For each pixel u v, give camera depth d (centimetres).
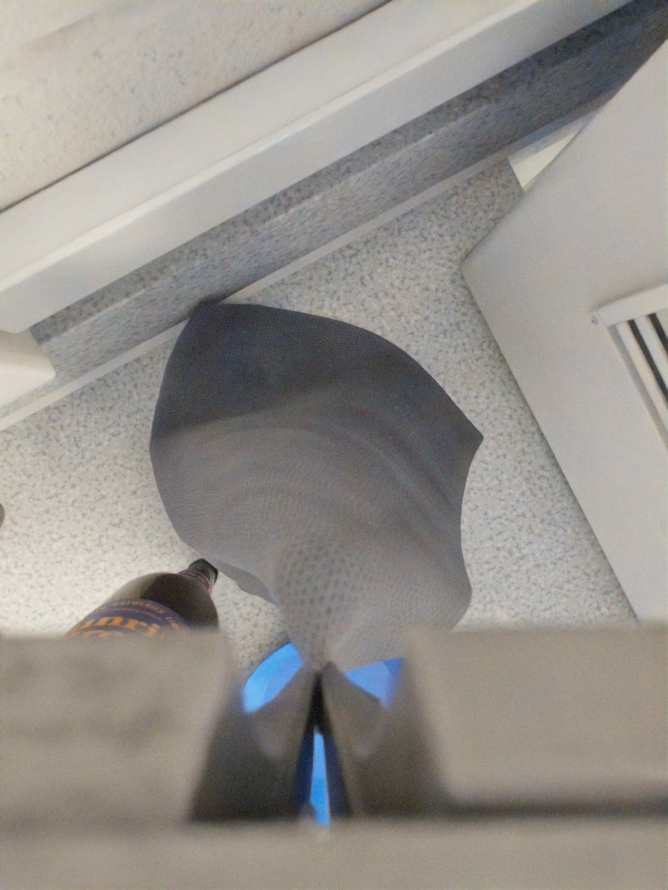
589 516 35.2
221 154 19.2
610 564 36.1
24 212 19.2
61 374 33.9
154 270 27.9
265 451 21.5
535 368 31.4
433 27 19.2
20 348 23.6
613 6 22.6
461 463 34.6
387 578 14.7
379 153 27.8
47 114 16.2
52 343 28.2
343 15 18.8
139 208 19.1
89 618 21.5
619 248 19.3
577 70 29.5
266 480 18.5
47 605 37.8
